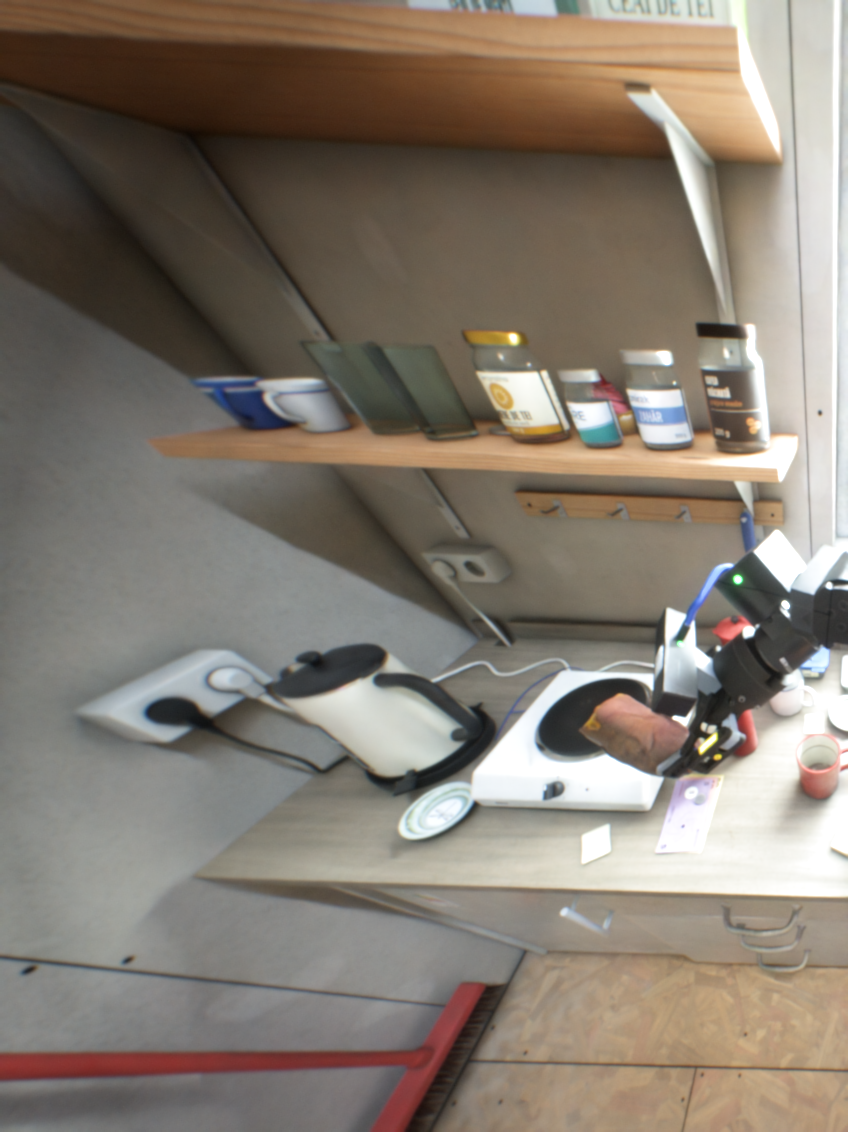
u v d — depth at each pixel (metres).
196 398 0.547
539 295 0.528
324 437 0.509
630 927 0.887
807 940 0.835
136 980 0.516
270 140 0.440
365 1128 0.777
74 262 0.459
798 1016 1.078
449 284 0.522
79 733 0.472
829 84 0.408
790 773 0.685
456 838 0.580
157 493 0.519
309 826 0.585
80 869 0.475
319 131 0.413
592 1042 1.025
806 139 0.433
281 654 0.638
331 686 0.518
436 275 0.516
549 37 0.277
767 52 0.395
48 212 0.443
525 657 0.893
